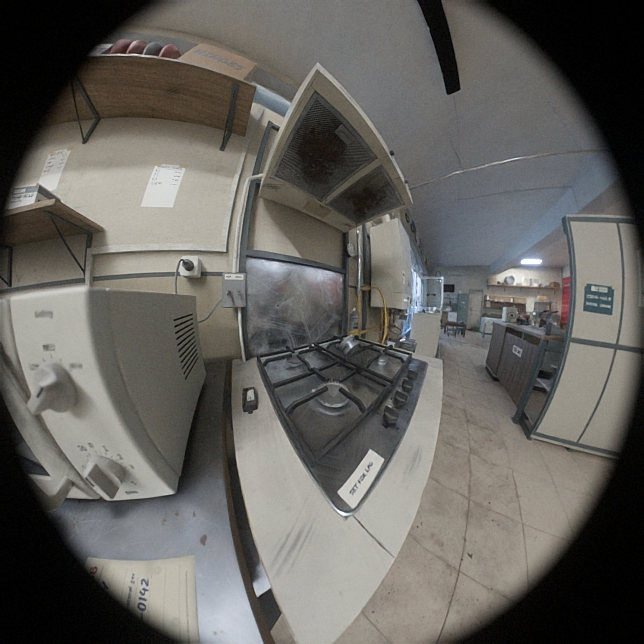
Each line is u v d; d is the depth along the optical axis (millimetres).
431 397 238
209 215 340
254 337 506
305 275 644
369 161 258
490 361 1051
